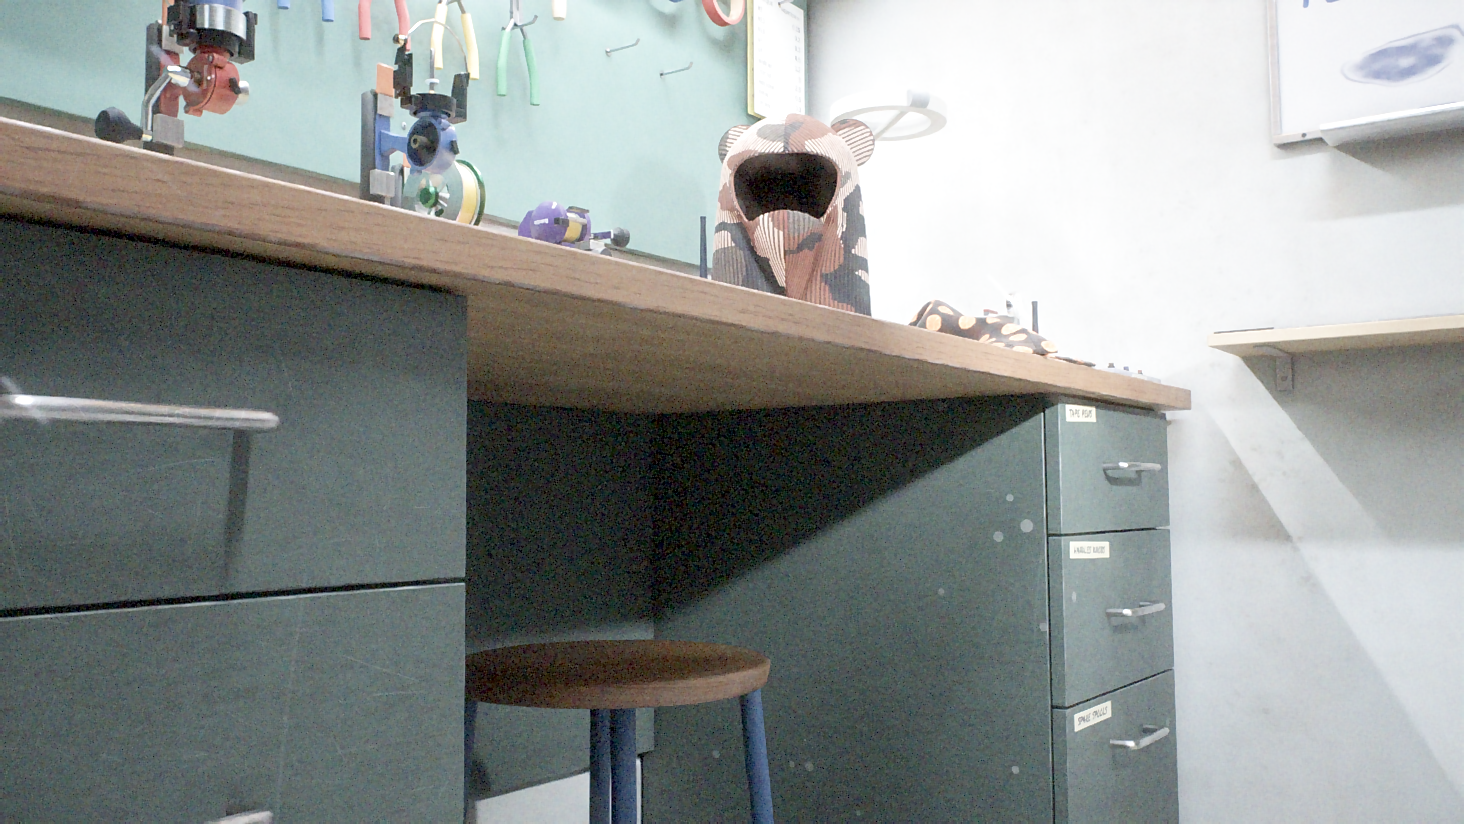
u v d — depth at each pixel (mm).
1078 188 1980
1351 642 1728
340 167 1408
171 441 588
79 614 550
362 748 667
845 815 1626
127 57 1212
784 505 1703
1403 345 1699
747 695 1249
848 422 1654
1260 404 1811
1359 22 1751
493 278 718
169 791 579
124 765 563
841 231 1577
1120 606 1638
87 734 550
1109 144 1956
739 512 1744
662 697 1098
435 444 717
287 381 640
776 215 1565
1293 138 1788
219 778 600
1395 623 1699
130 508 570
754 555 1726
